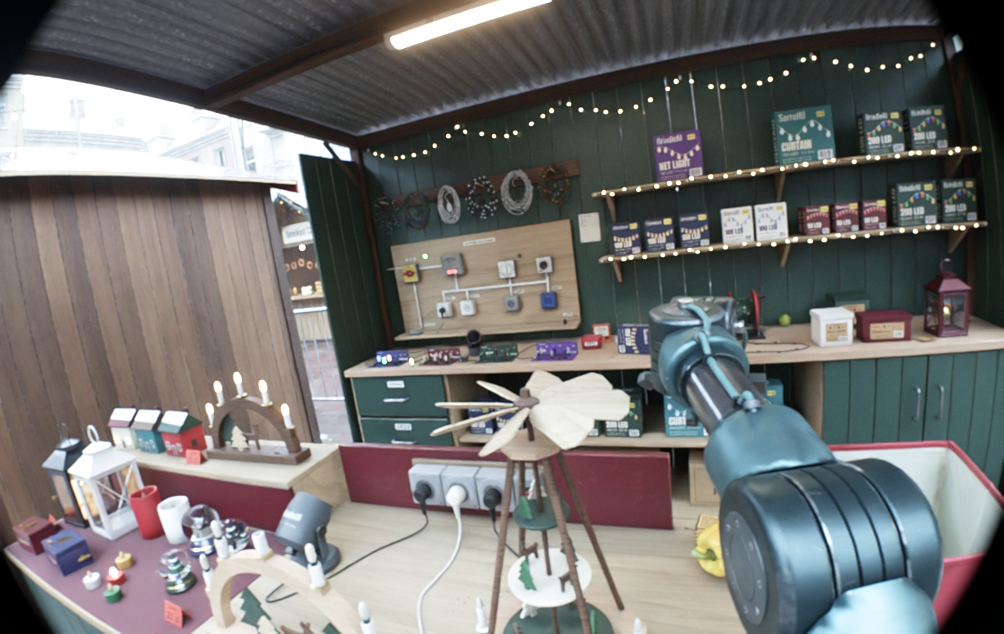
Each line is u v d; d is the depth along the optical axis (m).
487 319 2.798
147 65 1.628
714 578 0.789
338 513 1.199
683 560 0.851
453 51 1.972
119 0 1.185
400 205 2.872
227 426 1.271
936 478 0.583
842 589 0.214
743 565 0.266
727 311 0.537
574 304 2.593
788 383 2.318
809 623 0.215
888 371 1.699
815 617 0.215
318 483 1.173
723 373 0.401
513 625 0.660
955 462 0.547
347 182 2.838
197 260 2.947
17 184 1.950
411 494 1.167
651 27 1.908
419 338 2.843
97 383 2.312
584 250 2.555
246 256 3.322
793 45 1.989
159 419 1.367
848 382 1.764
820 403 1.840
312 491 1.151
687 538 0.912
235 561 0.707
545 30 1.895
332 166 2.718
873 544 0.218
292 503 0.968
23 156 2.518
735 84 2.134
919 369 1.655
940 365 1.622
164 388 2.679
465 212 2.754
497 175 2.620
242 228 3.301
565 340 2.622
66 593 0.900
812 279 2.188
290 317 3.665
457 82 2.334
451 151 2.708
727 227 2.116
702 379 0.418
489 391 2.939
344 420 4.561
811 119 1.905
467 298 2.805
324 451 1.238
